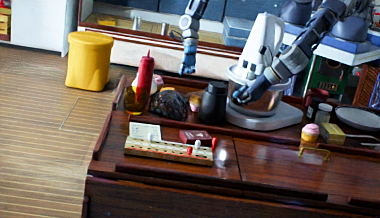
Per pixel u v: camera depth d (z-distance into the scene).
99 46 3.772
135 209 1.348
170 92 1.838
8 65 4.136
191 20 2.108
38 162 2.755
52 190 2.521
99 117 3.466
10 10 4.721
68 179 2.644
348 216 1.365
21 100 3.509
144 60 1.749
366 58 2.101
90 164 1.345
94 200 1.335
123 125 1.618
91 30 4.390
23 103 3.466
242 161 1.519
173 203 1.342
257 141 1.681
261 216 1.361
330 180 1.500
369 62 2.297
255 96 1.601
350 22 2.032
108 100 3.787
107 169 1.335
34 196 2.445
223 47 4.468
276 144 1.684
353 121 2.028
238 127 1.768
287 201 1.368
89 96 3.797
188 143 1.563
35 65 4.250
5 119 3.185
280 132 1.792
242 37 4.461
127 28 4.536
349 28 2.027
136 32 4.406
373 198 1.439
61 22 4.450
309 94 2.013
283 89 1.742
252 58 1.785
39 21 4.444
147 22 4.915
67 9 4.457
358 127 1.927
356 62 2.024
